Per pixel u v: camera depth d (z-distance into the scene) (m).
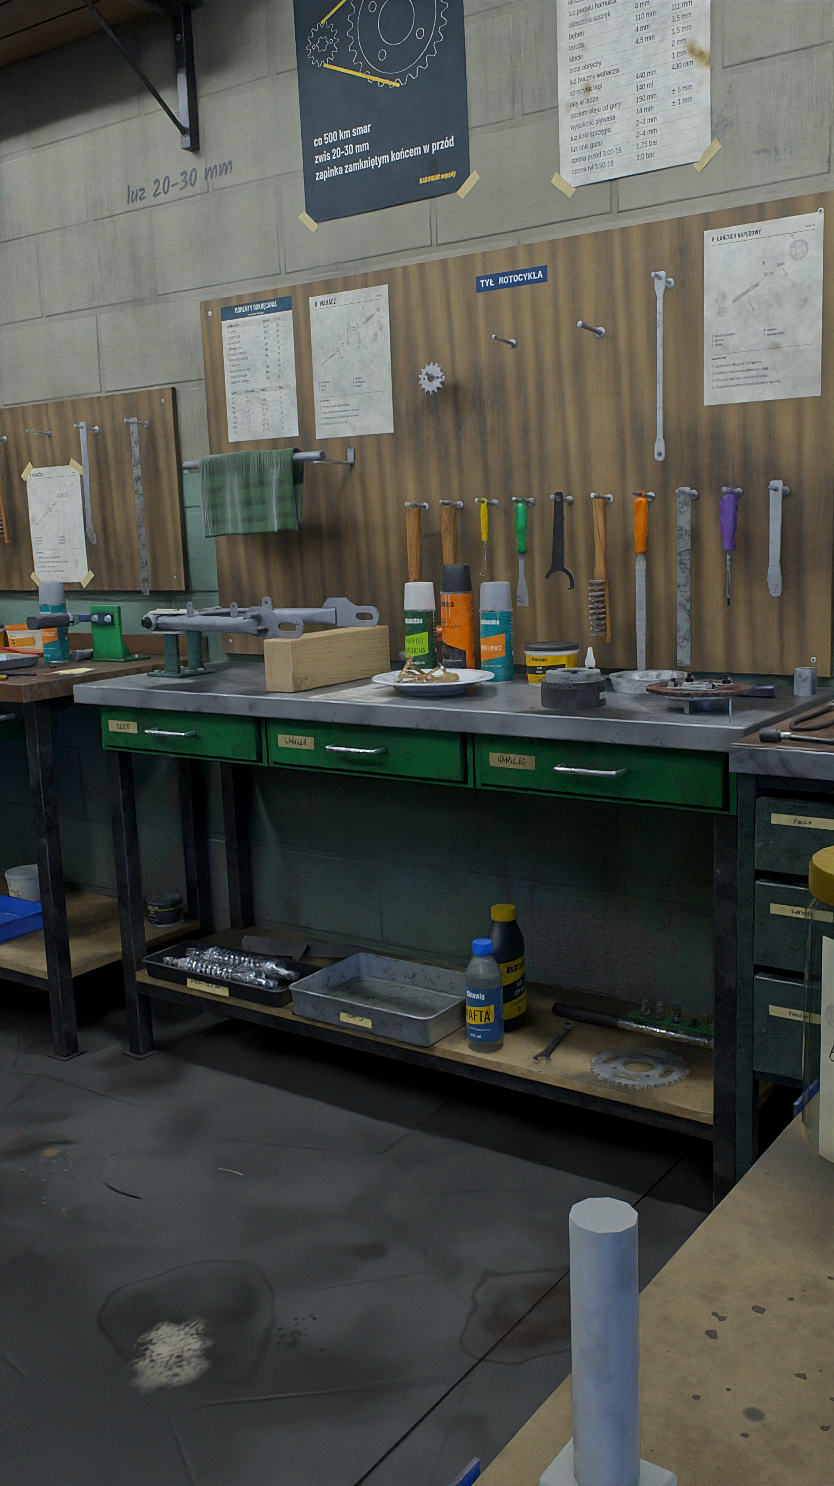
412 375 2.688
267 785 3.142
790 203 2.195
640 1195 2.265
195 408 3.077
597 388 2.454
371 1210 2.251
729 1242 0.584
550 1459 0.455
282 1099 2.697
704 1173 2.331
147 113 3.013
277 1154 2.463
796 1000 1.767
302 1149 2.479
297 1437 1.700
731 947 2.052
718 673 2.426
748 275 2.255
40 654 3.208
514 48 2.460
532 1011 2.588
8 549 3.531
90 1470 1.655
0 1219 2.269
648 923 2.599
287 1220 2.229
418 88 2.588
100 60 3.069
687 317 2.331
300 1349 1.881
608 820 2.613
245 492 2.827
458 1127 2.543
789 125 2.192
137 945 2.905
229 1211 2.266
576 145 2.414
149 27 2.967
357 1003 2.503
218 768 3.229
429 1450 1.667
